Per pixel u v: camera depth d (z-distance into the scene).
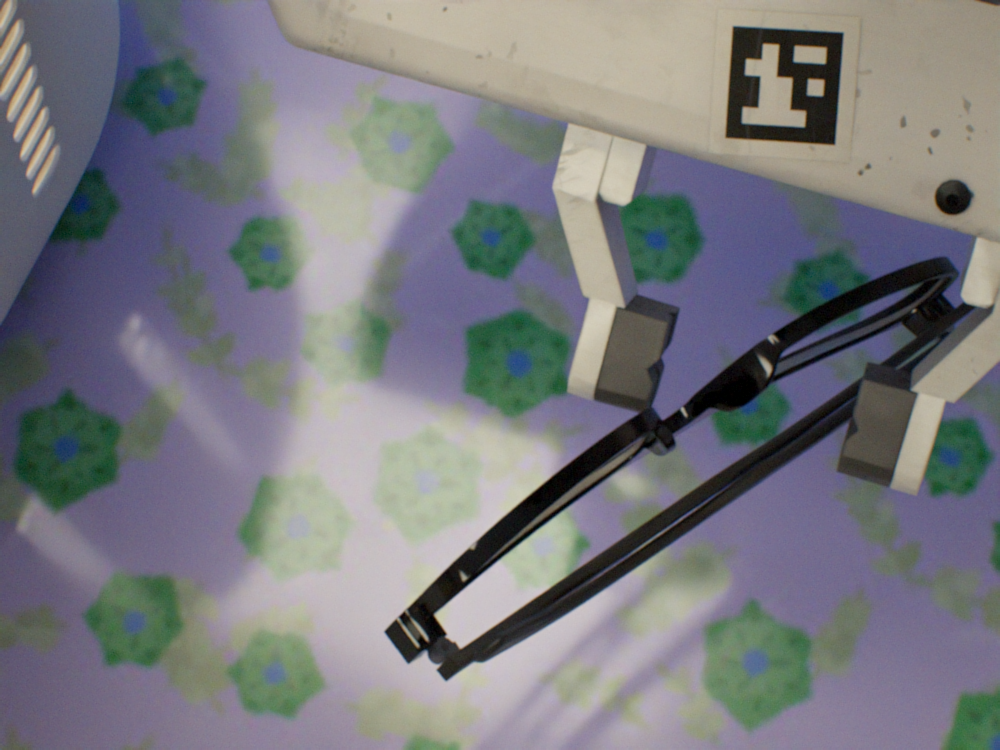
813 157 0.389
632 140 0.398
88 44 0.451
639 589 0.485
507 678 0.481
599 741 0.477
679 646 0.482
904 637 0.482
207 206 0.510
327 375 0.499
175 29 0.522
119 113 0.517
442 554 0.488
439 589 0.369
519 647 0.482
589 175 0.404
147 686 0.481
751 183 0.510
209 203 0.511
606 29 0.392
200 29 0.522
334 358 0.500
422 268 0.506
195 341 0.502
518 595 0.485
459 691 0.480
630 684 0.480
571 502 0.406
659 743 0.476
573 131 0.403
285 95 0.517
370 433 0.496
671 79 0.391
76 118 0.462
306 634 0.484
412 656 0.375
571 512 0.490
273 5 0.403
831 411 0.423
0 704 0.481
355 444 0.495
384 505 0.491
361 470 0.493
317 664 0.482
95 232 0.509
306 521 0.490
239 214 0.510
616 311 0.409
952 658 0.480
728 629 0.483
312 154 0.513
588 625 0.483
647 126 0.394
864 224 0.507
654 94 0.392
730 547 0.488
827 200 0.508
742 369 0.412
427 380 0.499
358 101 0.517
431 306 0.503
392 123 0.515
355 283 0.505
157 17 0.523
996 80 0.381
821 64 0.386
